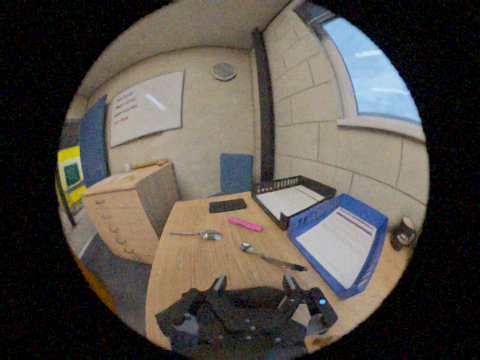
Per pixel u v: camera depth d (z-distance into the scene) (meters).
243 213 0.381
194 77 0.794
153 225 0.482
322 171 0.473
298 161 0.647
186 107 0.901
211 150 1.138
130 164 0.827
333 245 0.177
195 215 0.365
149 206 0.492
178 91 0.792
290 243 0.232
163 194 0.735
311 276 0.127
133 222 0.407
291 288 0.067
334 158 0.388
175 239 0.242
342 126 0.304
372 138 0.175
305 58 0.295
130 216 0.393
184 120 0.942
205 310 0.063
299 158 0.634
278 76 0.587
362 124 0.193
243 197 0.498
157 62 0.500
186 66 0.694
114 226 0.340
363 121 0.184
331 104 0.316
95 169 0.446
